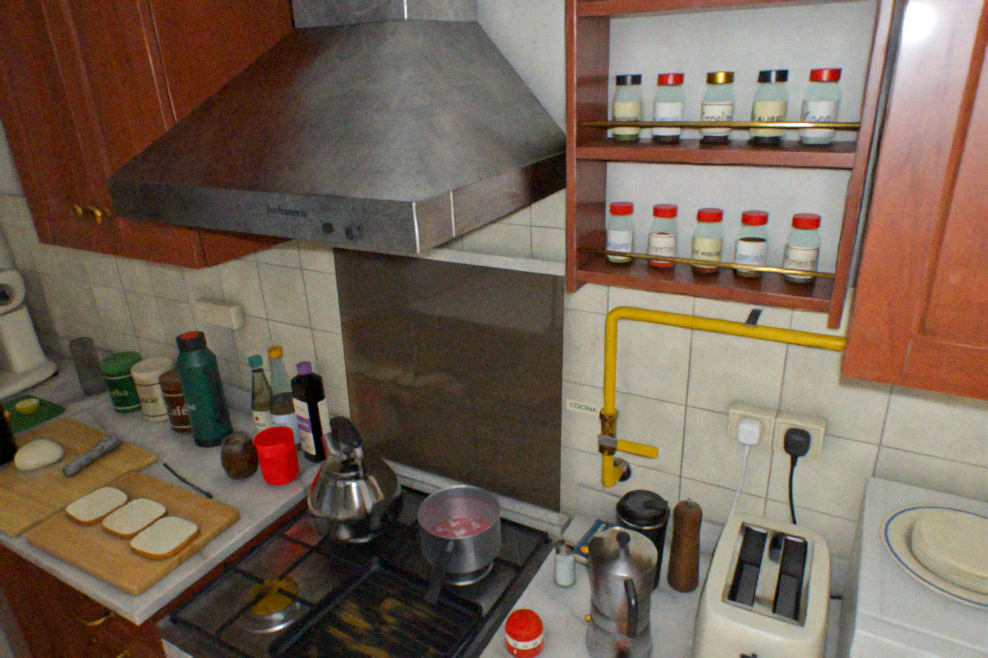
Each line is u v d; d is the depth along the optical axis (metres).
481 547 1.214
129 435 1.747
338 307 1.515
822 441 1.033
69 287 2.089
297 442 1.626
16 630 1.719
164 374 1.740
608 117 1.060
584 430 1.294
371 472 1.337
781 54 0.911
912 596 0.796
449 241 1.293
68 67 1.173
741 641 0.854
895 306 0.654
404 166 0.770
